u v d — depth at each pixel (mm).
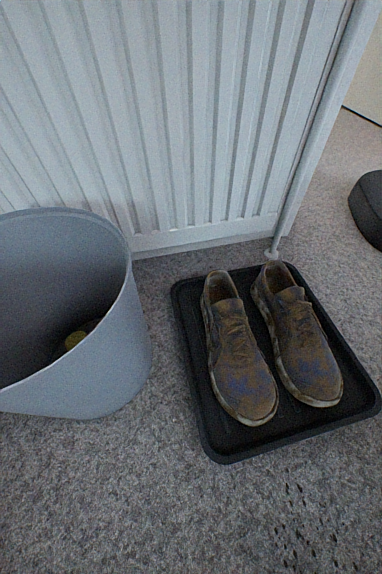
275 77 283
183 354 422
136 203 369
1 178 295
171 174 349
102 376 256
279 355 411
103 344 221
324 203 772
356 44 352
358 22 282
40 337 409
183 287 534
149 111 278
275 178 398
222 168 359
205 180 373
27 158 287
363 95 1257
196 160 339
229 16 233
